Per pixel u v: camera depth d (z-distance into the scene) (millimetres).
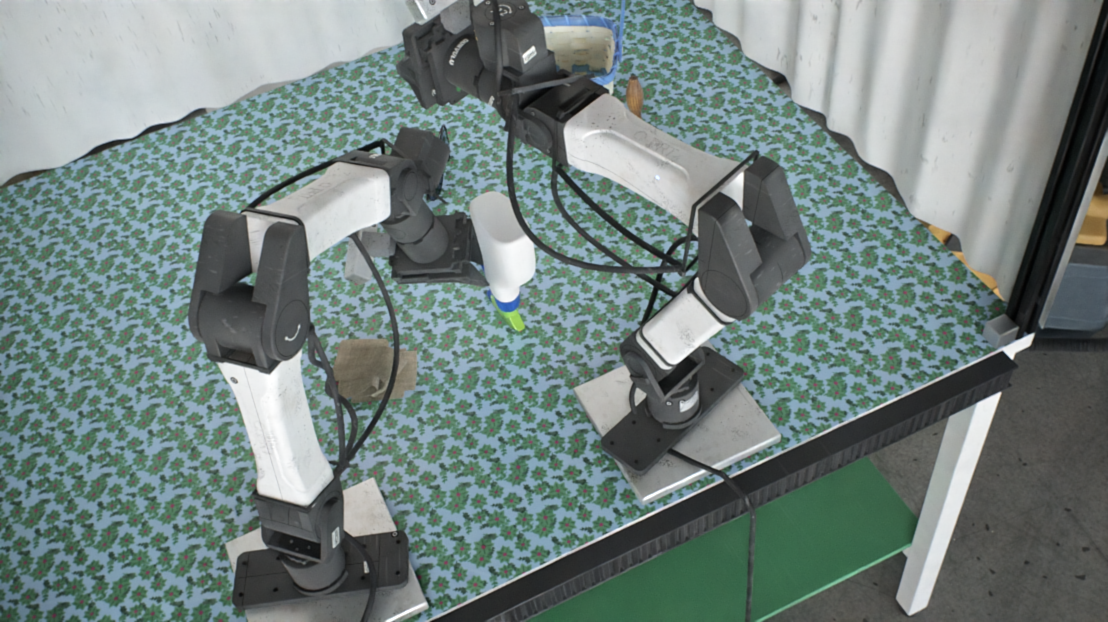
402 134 1238
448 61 1149
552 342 1447
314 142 1774
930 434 2246
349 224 1095
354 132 1779
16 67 1665
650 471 1285
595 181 1639
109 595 1279
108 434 1433
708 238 961
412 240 1256
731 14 1805
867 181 1573
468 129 1752
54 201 1752
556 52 1753
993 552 2066
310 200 1043
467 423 1378
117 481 1383
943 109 1364
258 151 1775
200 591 1268
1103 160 1157
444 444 1361
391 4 1870
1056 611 1979
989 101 1306
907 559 1888
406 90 1835
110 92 1765
